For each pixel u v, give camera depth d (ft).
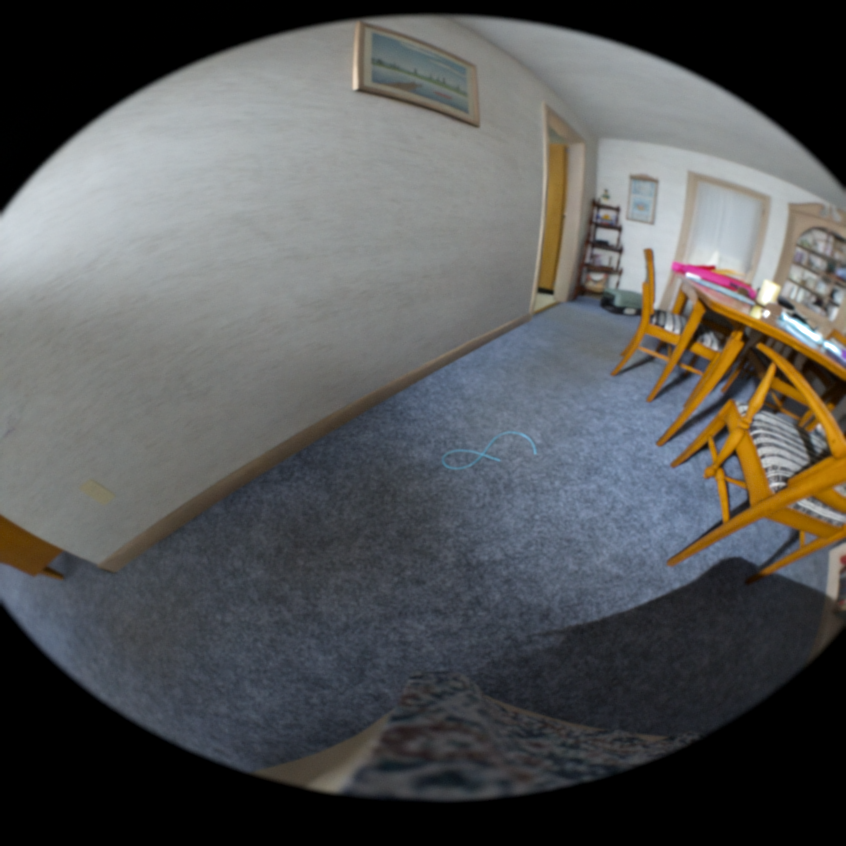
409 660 1.382
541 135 2.830
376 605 1.831
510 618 1.690
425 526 2.515
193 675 0.793
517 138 2.597
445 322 4.293
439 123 1.736
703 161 2.676
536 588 1.910
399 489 2.883
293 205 1.673
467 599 1.877
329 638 1.516
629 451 3.156
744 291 2.858
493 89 1.459
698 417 3.609
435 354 4.566
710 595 1.383
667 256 6.326
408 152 1.907
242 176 1.167
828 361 0.878
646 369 4.859
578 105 2.299
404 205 2.442
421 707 0.434
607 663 1.127
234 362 2.193
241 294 1.898
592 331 6.366
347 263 2.486
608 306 8.380
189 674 0.784
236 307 1.933
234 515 2.504
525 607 1.765
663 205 5.025
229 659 1.111
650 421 3.597
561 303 8.344
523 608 1.759
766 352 1.299
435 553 2.272
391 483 2.948
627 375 4.654
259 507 2.624
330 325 2.804
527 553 2.217
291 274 2.133
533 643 1.454
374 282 2.887
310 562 2.149
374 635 1.580
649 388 4.305
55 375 0.881
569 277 7.713
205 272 1.544
